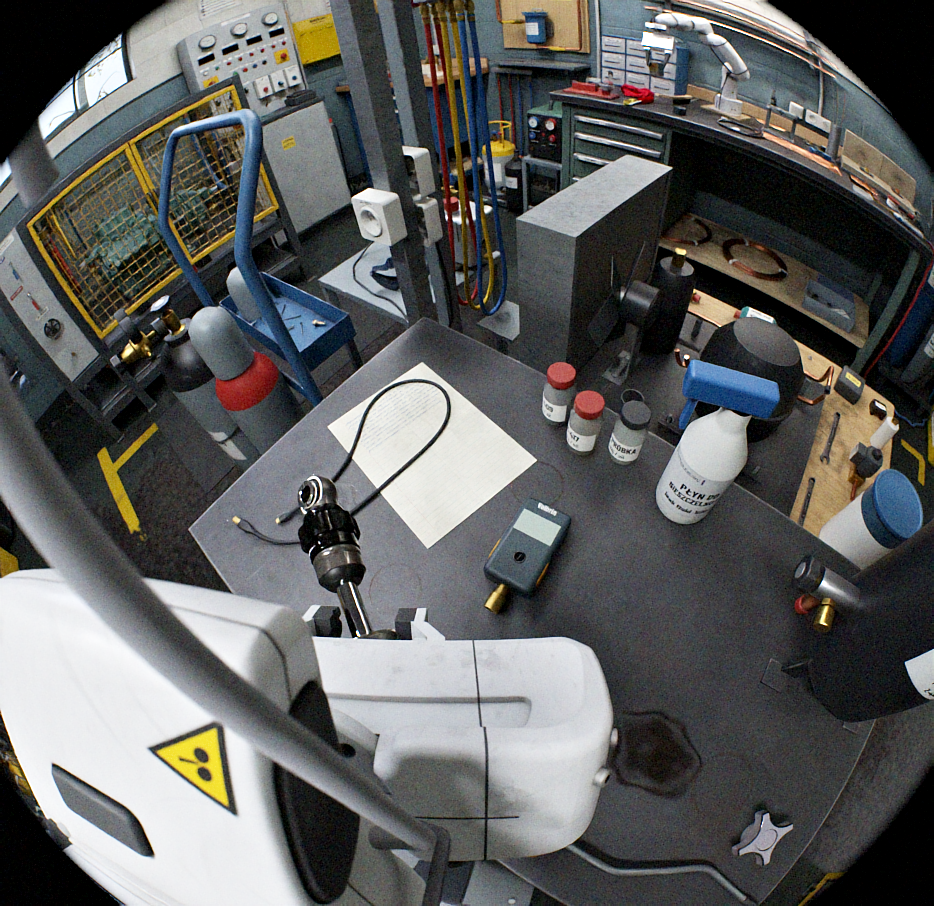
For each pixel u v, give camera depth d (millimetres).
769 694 364
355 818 54
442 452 573
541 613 451
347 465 581
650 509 499
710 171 1844
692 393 343
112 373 1922
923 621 176
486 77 2204
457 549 501
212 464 1710
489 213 1052
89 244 1728
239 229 527
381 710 125
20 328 1168
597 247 571
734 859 271
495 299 1360
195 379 869
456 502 532
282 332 685
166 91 1508
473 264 1127
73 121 1140
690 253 1849
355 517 537
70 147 1227
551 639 162
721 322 869
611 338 734
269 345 884
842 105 927
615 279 596
